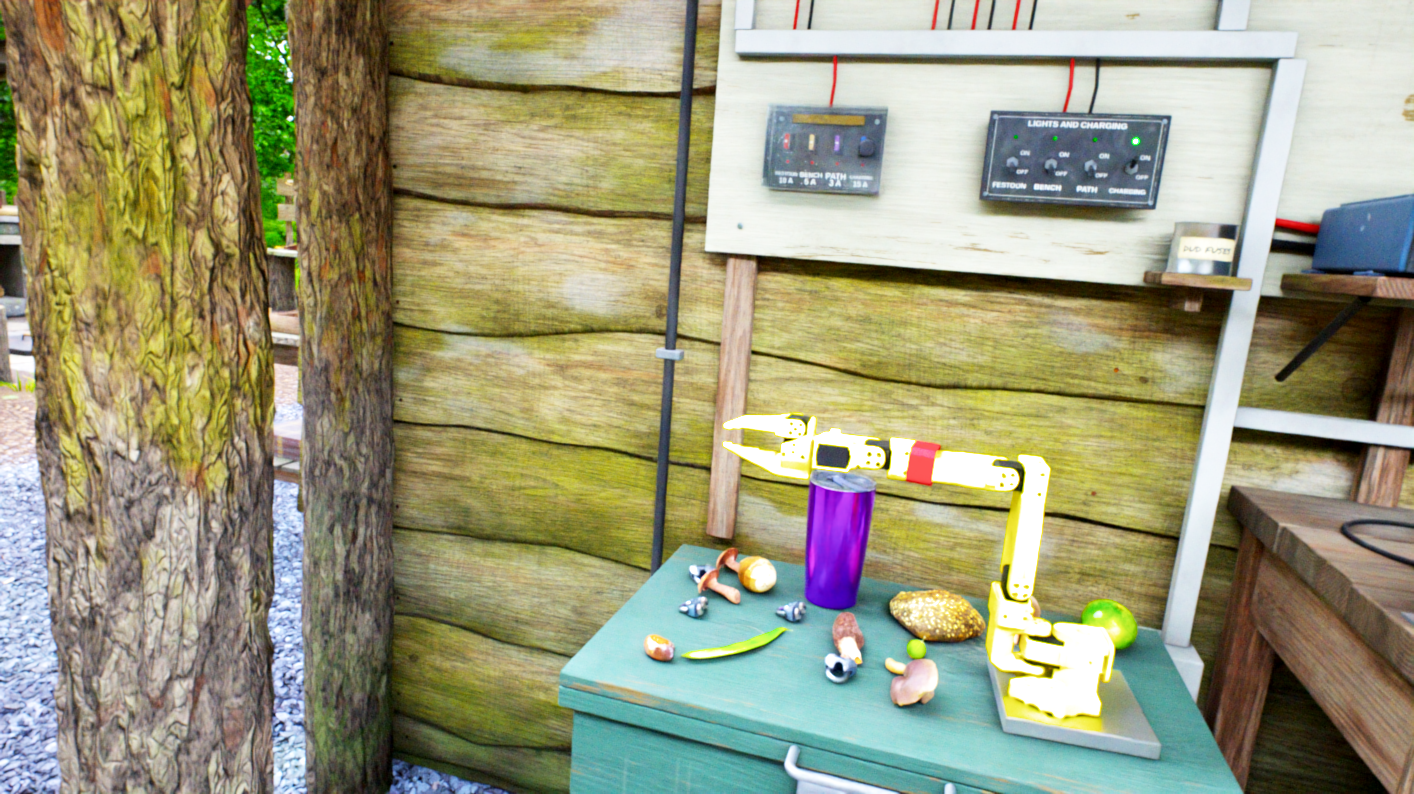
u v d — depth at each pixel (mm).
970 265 1097
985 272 1093
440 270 1389
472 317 1380
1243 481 1086
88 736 649
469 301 1379
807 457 855
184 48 590
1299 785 1127
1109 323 1102
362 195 1297
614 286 1301
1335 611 824
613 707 853
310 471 1357
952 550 1217
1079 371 1118
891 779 776
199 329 619
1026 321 1131
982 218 1082
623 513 1365
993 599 863
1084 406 1134
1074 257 1058
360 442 1368
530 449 1403
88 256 579
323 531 1375
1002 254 1083
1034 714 818
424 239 1392
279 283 8514
